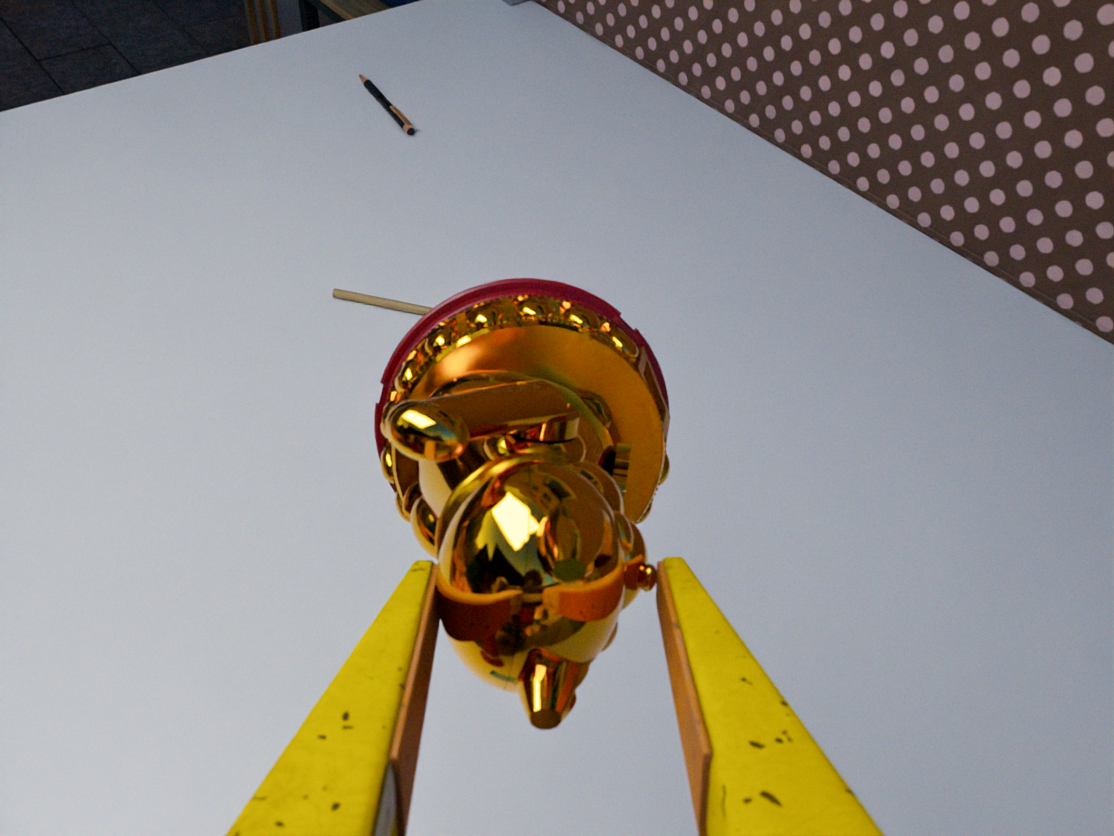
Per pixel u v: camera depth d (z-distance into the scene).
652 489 0.245
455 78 1.128
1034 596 0.660
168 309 0.827
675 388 0.786
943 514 0.706
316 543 0.665
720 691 0.144
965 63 0.844
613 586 0.169
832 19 0.931
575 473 0.173
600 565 0.169
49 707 0.577
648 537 0.681
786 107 1.020
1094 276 0.834
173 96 1.072
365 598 0.637
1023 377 0.812
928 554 0.681
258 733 0.570
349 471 0.711
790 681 0.608
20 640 0.606
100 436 0.725
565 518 0.160
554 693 0.163
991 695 0.607
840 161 0.994
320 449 0.725
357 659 0.153
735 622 0.636
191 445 0.722
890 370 0.811
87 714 0.574
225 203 0.937
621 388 0.235
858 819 0.119
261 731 0.571
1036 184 0.839
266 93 1.085
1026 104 0.817
